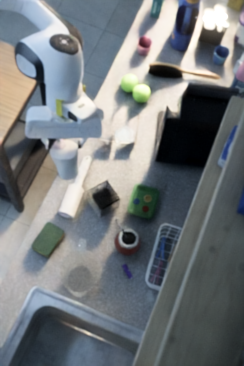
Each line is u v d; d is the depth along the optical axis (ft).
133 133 5.543
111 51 9.605
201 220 3.139
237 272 1.949
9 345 4.555
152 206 5.182
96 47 9.614
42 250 4.830
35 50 3.618
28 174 7.925
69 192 5.032
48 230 4.914
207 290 1.912
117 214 5.147
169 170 5.396
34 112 3.964
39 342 5.210
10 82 6.210
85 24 9.813
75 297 4.779
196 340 1.835
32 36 3.721
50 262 4.894
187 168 5.422
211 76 5.838
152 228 5.116
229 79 5.937
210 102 4.784
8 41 9.505
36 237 4.877
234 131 3.290
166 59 5.981
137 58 5.954
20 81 6.228
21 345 4.688
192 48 6.077
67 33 3.830
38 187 8.371
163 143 5.079
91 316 4.713
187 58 6.012
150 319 2.873
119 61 5.916
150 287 4.864
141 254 4.998
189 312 1.873
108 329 4.679
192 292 1.904
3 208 8.176
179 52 6.038
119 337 4.769
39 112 3.969
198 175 5.399
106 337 5.083
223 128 3.420
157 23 6.188
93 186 5.251
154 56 5.985
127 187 5.277
